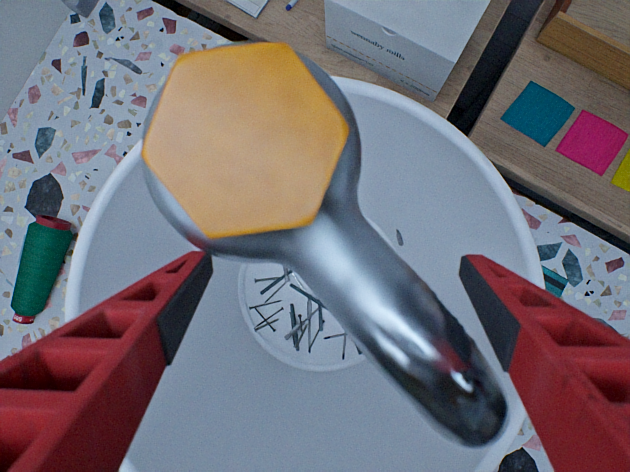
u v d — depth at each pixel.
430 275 0.457
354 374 0.550
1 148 0.649
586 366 0.059
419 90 0.667
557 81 0.674
